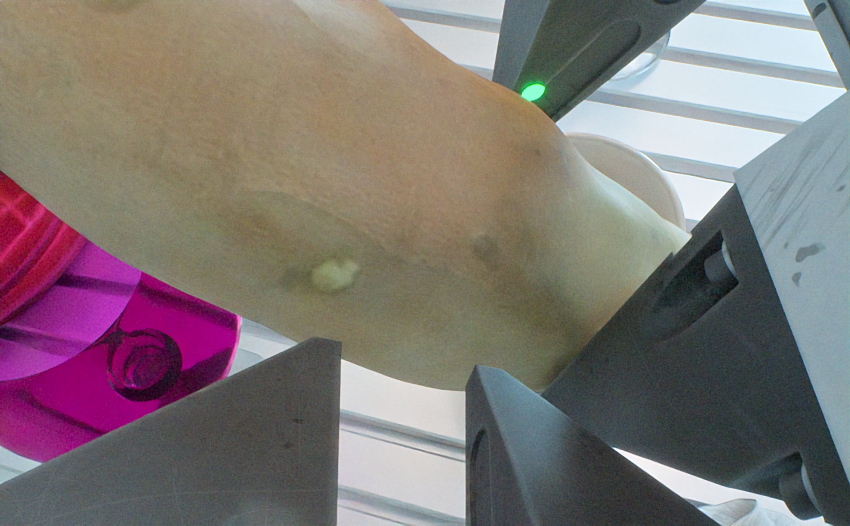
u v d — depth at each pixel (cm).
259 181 9.0
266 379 8.3
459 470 33.6
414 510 34.1
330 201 9.3
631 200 13.6
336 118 9.1
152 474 6.3
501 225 10.3
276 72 8.7
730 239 8.0
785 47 39.4
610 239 12.5
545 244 10.9
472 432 9.6
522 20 13.5
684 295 9.3
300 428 7.5
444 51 41.3
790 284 7.1
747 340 7.8
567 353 12.7
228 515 6.0
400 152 9.6
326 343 9.6
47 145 8.7
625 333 10.3
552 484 7.6
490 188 10.2
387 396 35.1
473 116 10.1
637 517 7.4
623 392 10.5
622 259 12.7
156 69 8.3
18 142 8.9
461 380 12.7
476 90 10.2
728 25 40.2
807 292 6.9
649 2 12.6
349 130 9.3
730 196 8.0
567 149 11.7
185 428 7.0
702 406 8.7
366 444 34.4
